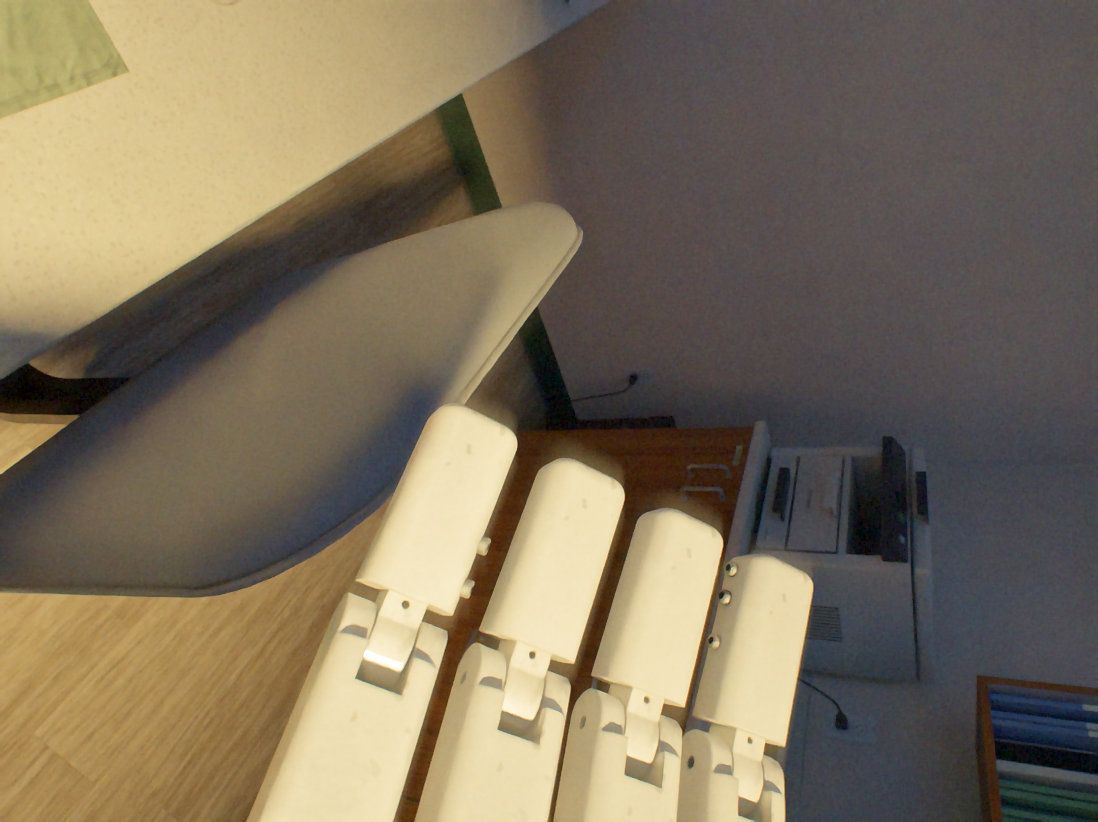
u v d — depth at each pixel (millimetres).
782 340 2232
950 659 1764
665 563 114
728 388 2409
